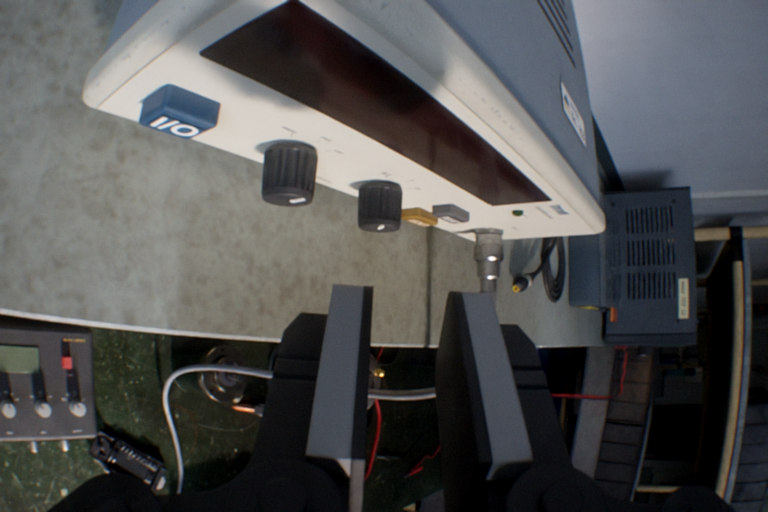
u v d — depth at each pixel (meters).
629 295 0.736
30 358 0.287
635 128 0.587
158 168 0.122
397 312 0.219
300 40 0.072
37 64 0.086
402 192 0.159
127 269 0.113
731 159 0.616
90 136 0.103
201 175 0.134
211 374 0.426
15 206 0.085
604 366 1.024
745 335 0.780
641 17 0.353
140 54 0.074
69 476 0.335
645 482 5.393
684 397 5.335
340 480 0.051
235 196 0.146
